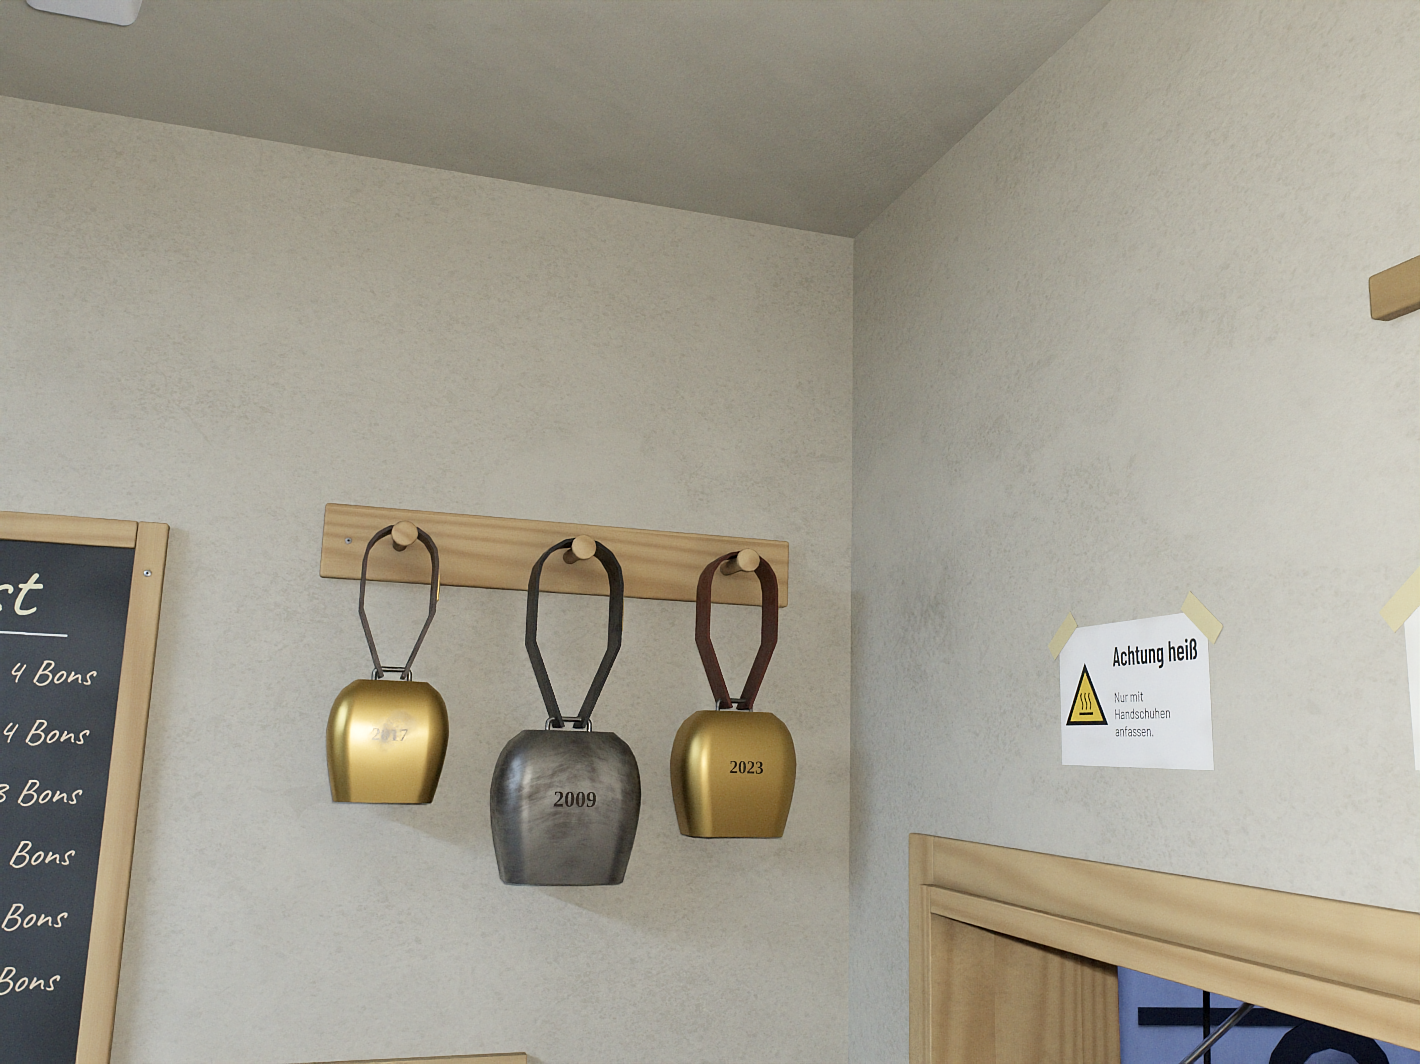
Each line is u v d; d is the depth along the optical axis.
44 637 1.341
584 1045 1.461
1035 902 1.164
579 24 1.259
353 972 1.394
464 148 1.530
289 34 1.292
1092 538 1.151
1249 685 0.942
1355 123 0.887
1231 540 0.974
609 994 1.480
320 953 1.387
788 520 1.659
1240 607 0.958
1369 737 0.831
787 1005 1.547
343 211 1.538
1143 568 1.076
